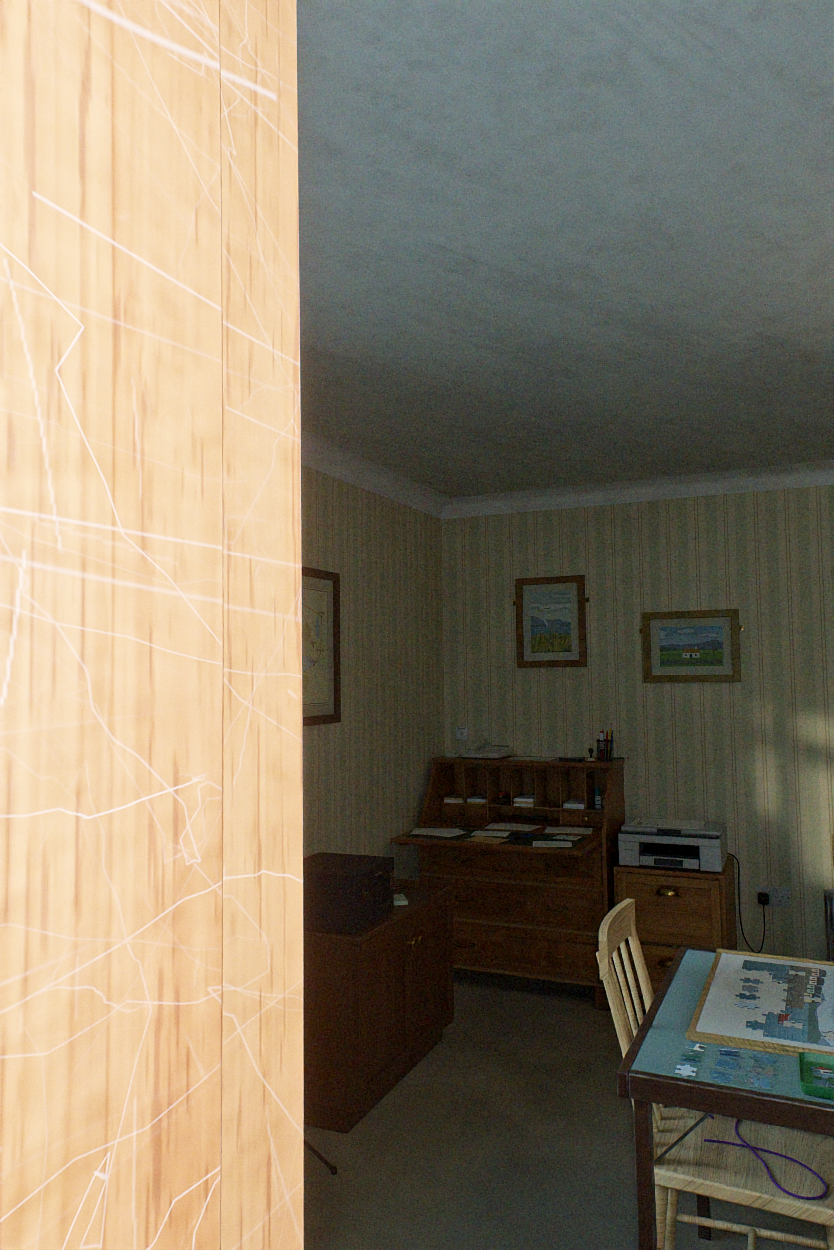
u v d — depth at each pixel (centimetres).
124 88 8.8
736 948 418.6
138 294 8.9
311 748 361.8
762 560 427.6
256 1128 10.5
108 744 8.3
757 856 422.5
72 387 8.0
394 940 325.8
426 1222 251.1
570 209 184.3
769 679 423.9
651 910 394.9
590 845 388.4
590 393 305.4
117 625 8.4
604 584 456.9
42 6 7.9
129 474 8.6
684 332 251.9
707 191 178.5
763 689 424.7
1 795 7.2
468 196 178.7
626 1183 269.0
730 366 280.8
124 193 8.7
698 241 199.0
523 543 475.1
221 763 9.8
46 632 7.7
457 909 431.9
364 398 307.4
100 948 8.1
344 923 304.8
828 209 186.6
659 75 144.0
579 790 454.1
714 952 248.3
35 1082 7.4
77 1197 7.8
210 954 9.5
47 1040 7.5
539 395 306.7
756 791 423.9
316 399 307.9
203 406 9.7
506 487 458.4
